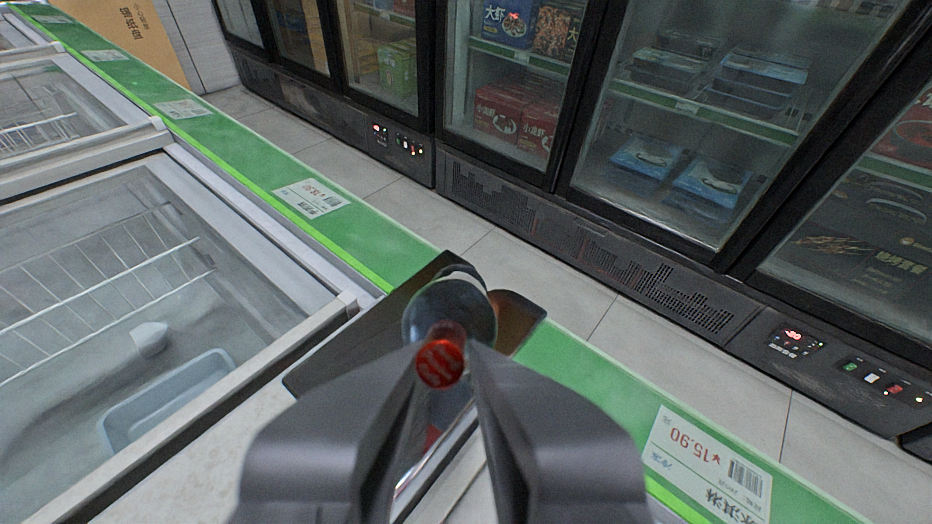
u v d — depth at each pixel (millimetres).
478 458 252
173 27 2256
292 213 425
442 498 234
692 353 1293
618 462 65
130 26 1809
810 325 1064
